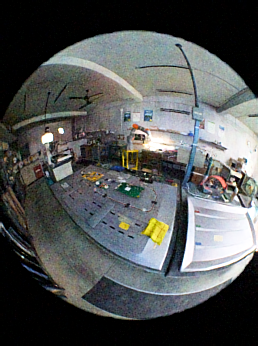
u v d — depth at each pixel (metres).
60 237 0.709
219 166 2.106
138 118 2.829
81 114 3.407
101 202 0.528
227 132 1.425
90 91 1.520
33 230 0.462
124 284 0.342
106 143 3.585
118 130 3.411
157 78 1.052
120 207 0.509
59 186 0.631
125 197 0.595
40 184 1.769
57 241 0.620
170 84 1.200
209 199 0.590
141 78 1.138
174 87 1.296
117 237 0.326
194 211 0.477
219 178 1.054
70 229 0.912
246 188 1.007
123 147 3.307
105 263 0.591
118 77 1.027
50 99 0.836
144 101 2.400
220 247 0.163
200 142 2.213
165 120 2.463
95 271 0.447
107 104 3.000
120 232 0.355
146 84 1.432
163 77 0.955
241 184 1.223
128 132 3.267
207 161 1.851
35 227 0.551
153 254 0.260
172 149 2.632
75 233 0.881
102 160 3.937
